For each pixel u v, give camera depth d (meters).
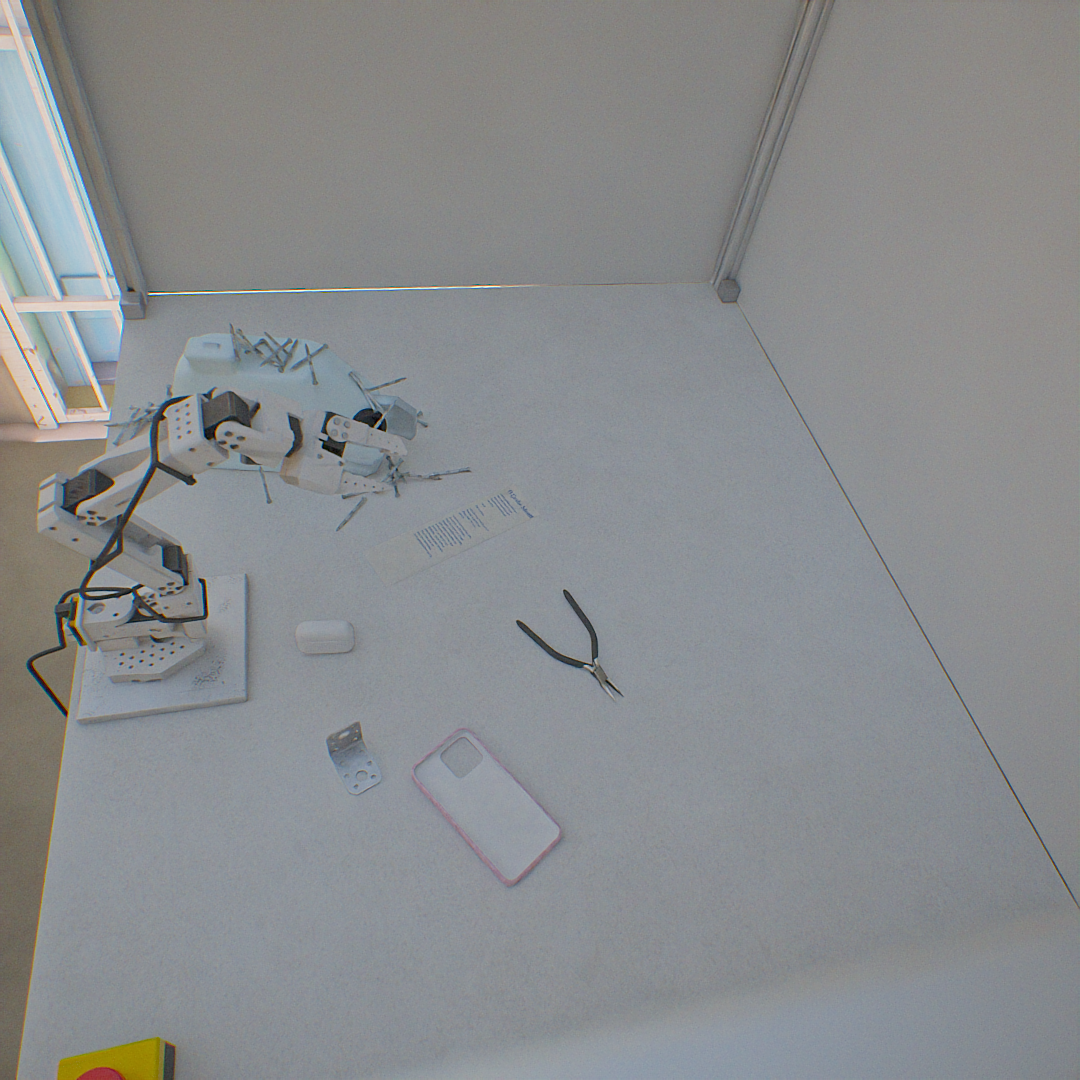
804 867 0.799
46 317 1.988
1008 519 0.853
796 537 1.068
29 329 1.856
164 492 0.972
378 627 0.899
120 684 0.807
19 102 1.678
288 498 0.992
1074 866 0.813
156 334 1.138
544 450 1.103
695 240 1.333
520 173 1.171
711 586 0.999
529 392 1.170
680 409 1.193
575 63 1.066
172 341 1.134
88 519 0.642
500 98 1.080
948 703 0.941
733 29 1.077
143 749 0.781
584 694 0.883
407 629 0.903
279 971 0.683
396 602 0.922
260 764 0.788
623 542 1.022
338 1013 0.671
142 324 1.147
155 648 0.819
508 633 0.917
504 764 0.822
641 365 1.243
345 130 1.067
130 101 0.983
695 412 1.193
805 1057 0.051
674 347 1.282
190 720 0.805
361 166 1.110
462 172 1.150
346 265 1.225
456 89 1.058
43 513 0.634
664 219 1.287
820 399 1.168
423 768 0.803
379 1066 0.652
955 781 0.880
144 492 0.638
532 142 1.138
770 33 1.093
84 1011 0.648
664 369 1.245
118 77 0.960
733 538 1.052
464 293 1.293
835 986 0.055
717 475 1.119
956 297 0.894
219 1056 0.642
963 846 0.836
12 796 1.514
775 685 0.924
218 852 0.734
